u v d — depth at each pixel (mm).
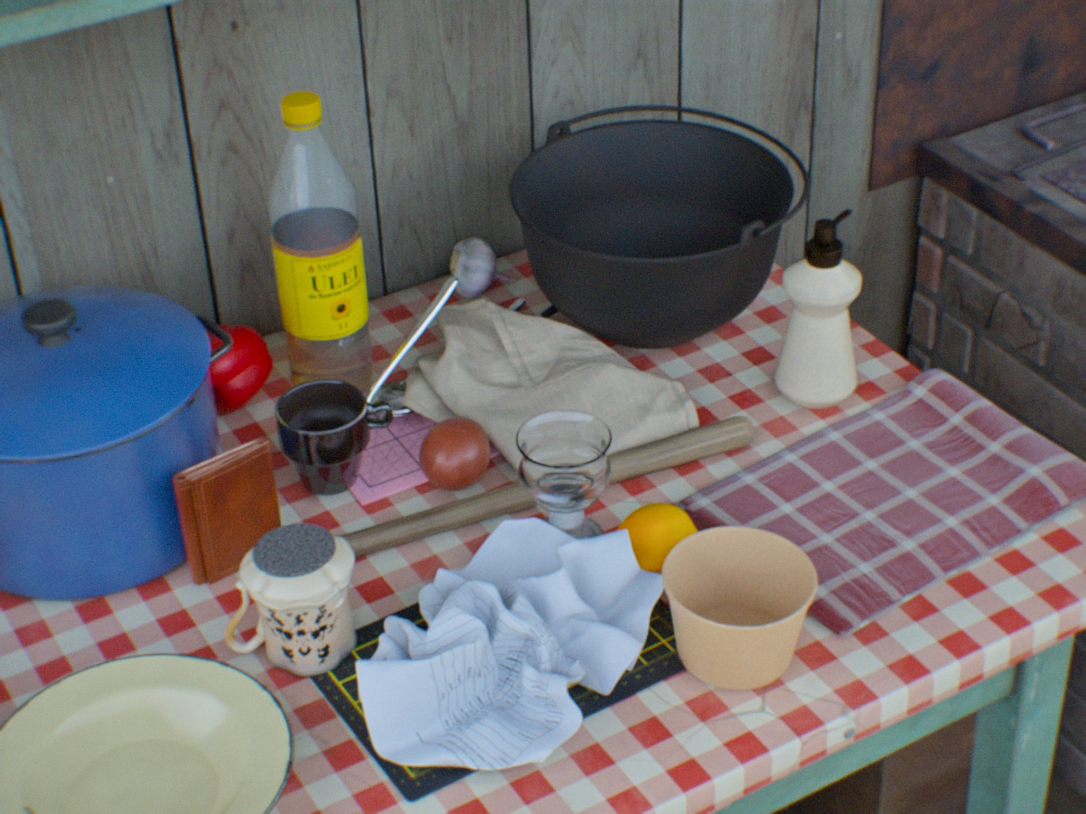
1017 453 1633
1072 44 2239
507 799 1350
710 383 1751
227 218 1760
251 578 1419
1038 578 1522
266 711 1376
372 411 1613
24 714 1380
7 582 1526
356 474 1630
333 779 1371
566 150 1838
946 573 1525
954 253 2194
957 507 1587
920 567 1529
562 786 1359
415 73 1789
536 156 1814
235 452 1512
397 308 1869
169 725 1401
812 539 1559
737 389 1743
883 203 2213
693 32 1938
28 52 1580
